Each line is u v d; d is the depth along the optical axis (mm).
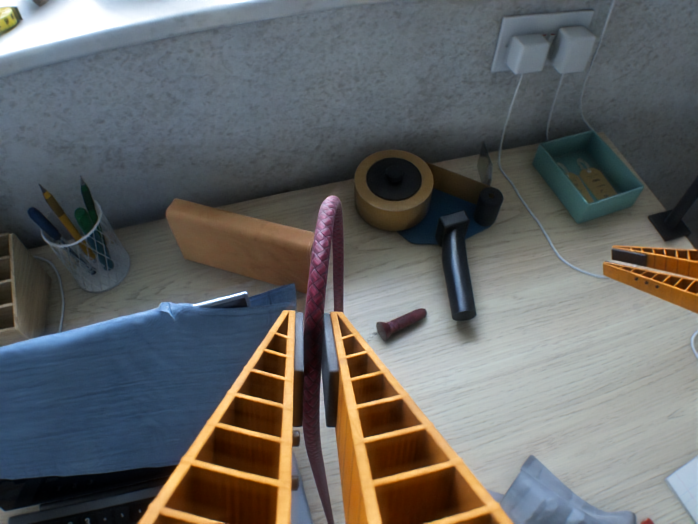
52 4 508
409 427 80
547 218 695
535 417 527
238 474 61
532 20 608
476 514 55
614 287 622
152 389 405
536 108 750
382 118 695
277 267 602
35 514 462
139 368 388
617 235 673
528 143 813
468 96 699
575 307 608
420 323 604
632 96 779
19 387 364
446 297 625
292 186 760
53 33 466
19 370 357
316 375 120
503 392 547
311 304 118
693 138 924
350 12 552
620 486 475
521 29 616
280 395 90
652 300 608
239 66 574
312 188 742
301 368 97
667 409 521
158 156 649
